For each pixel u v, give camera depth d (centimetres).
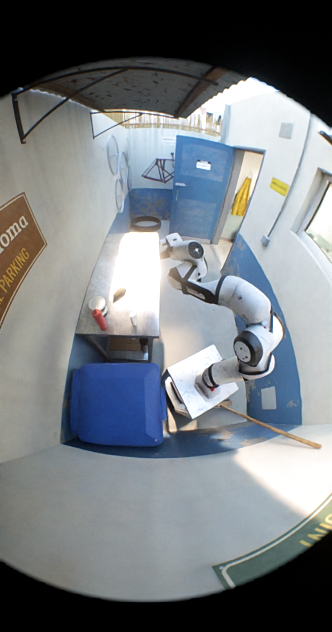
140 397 76.7
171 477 42.6
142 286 112.2
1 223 28.4
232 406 147.6
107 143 72.6
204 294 48.5
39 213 45.9
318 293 60.8
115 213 170.1
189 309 204.2
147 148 159.4
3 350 39.0
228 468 42.5
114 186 143.7
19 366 46.9
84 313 103.0
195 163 132.9
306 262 67.3
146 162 189.7
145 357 156.4
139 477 42.8
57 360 76.3
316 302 63.6
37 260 53.8
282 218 78.7
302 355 77.5
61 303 79.4
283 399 90.4
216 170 135.5
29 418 47.6
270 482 22.0
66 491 25.2
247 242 146.1
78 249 91.7
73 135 36.0
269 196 82.8
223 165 124.0
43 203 45.8
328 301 52.2
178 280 57.0
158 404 76.0
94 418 71.5
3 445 28.9
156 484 37.4
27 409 47.7
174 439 103.6
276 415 93.6
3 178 19.2
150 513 20.9
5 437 31.3
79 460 51.1
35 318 57.7
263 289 129.6
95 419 71.2
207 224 232.8
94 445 77.1
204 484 34.0
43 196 43.7
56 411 69.9
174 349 180.3
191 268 56.5
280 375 100.5
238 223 240.4
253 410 130.5
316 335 64.5
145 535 12.3
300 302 80.4
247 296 37.3
